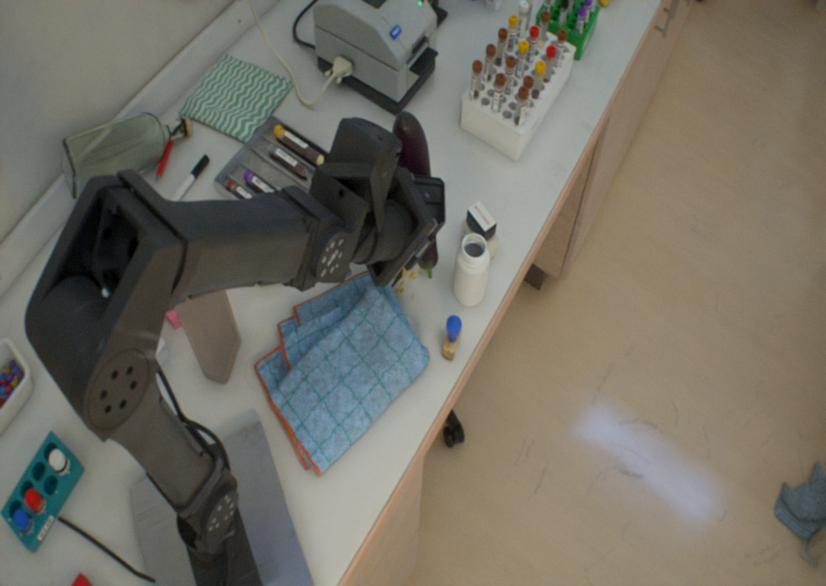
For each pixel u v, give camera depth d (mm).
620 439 1692
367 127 648
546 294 1922
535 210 977
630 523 1576
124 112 1004
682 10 2161
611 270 1965
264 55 1157
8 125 817
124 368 394
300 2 1236
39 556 708
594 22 1162
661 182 2147
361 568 914
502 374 1793
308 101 1074
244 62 1145
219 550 672
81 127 951
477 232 891
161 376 561
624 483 1630
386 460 786
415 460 787
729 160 2209
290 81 1114
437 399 826
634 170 2171
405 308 892
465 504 1613
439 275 919
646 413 1728
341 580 714
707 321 1872
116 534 730
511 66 980
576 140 1051
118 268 432
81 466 758
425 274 920
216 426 805
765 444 1666
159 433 488
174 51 1073
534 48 1038
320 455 766
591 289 1930
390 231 704
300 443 777
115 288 414
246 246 491
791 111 2365
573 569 1524
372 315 838
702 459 1655
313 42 1173
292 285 576
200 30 1109
